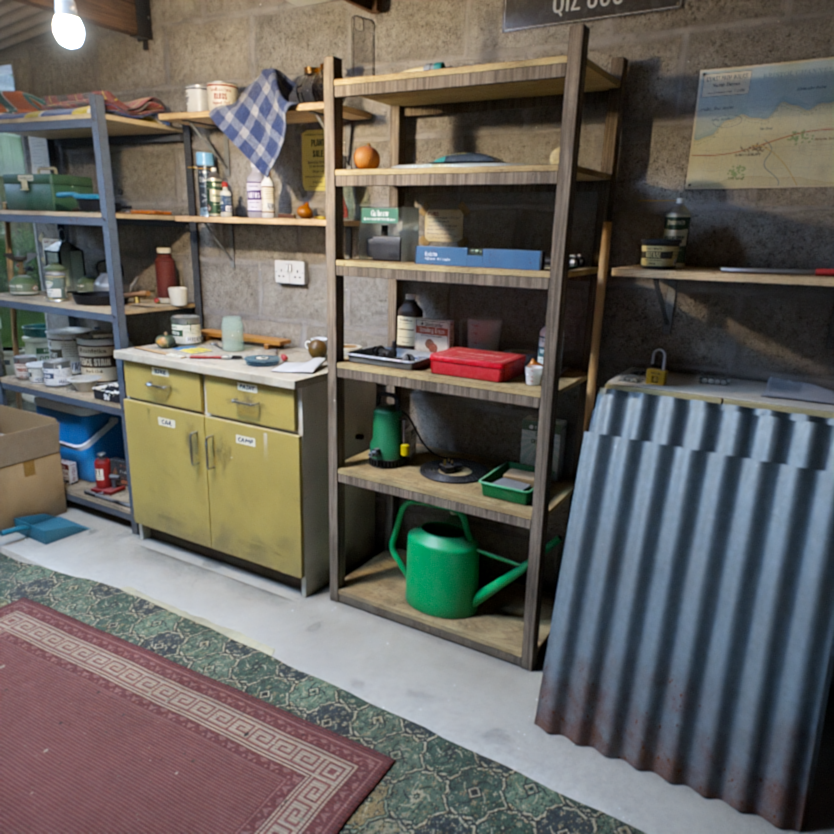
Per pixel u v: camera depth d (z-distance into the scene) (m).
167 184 3.009
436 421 2.574
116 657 2.104
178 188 2.979
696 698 1.686
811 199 1.832
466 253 1.945
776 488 1.634
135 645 2.164
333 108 2.015
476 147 2.264
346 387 2.485
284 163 2.668
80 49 3.093
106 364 3.138
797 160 1.827
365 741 1.791
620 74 1.934
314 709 1.903
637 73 1.977
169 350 2.688
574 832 1.543
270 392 2.319
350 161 2.511
